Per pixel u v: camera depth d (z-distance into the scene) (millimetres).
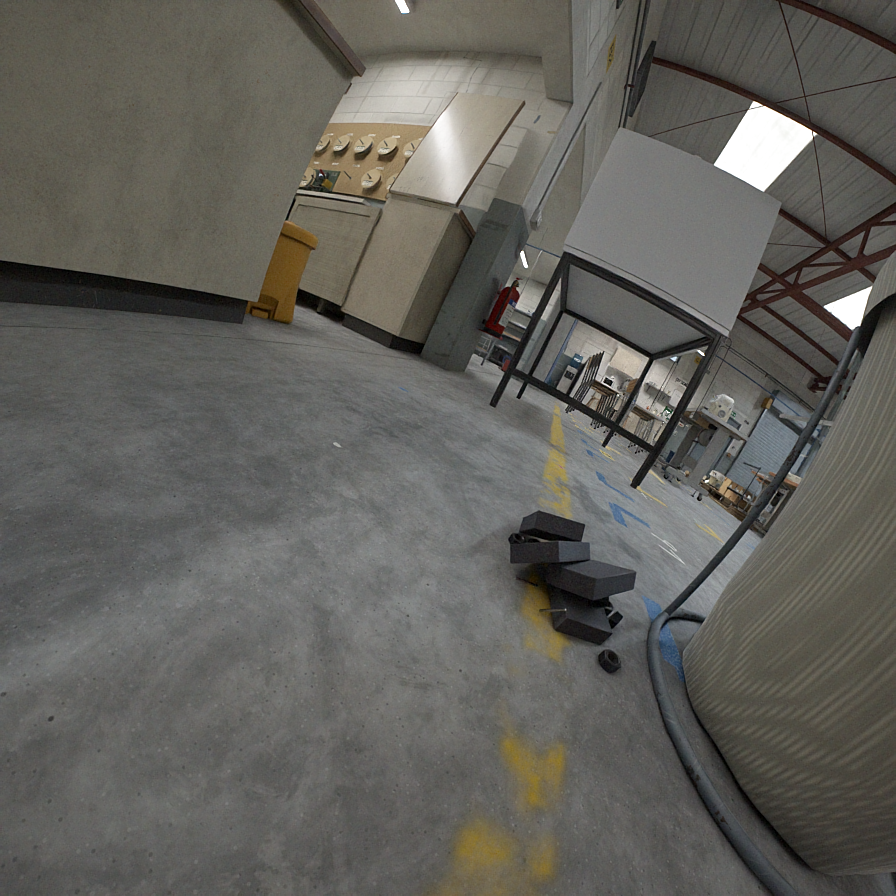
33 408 179
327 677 165
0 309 241
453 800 120
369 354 1294
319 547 268
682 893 73
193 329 611
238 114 436
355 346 1332
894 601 101
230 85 376
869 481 153
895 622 95
